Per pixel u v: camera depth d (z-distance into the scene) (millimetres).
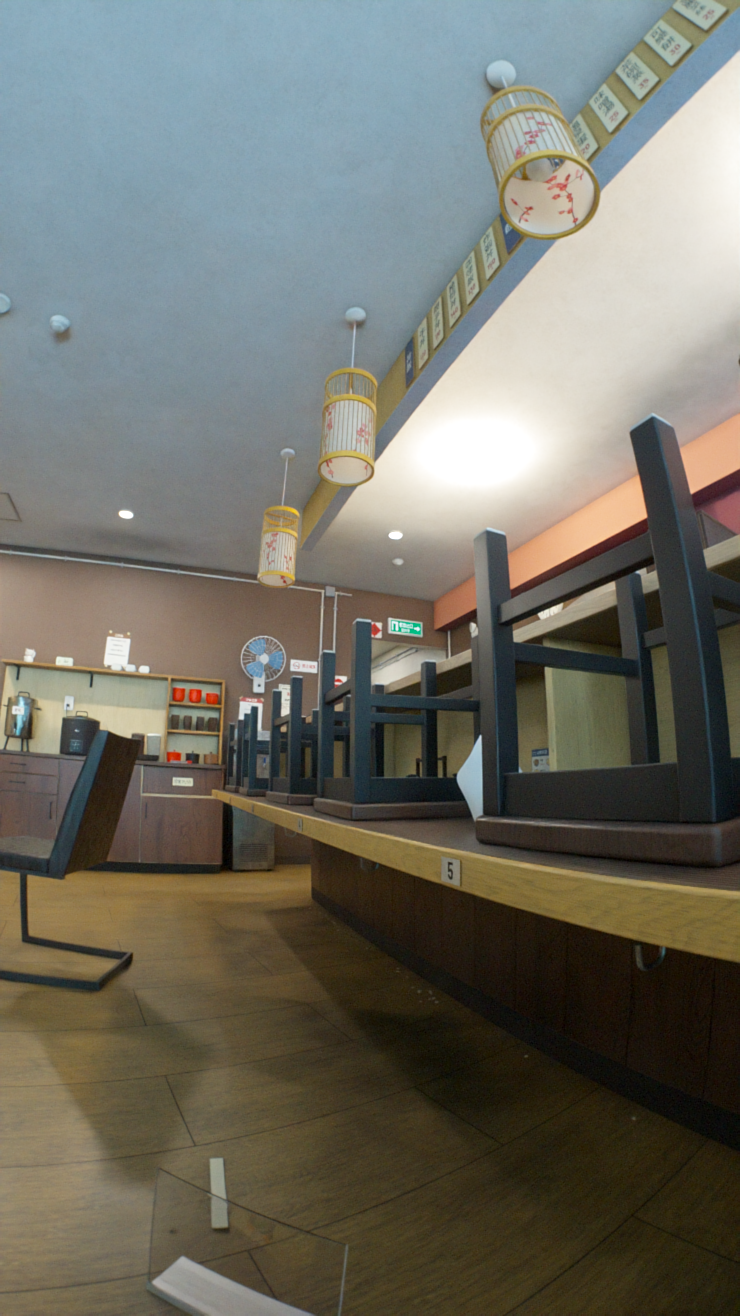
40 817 3388
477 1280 461
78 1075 932
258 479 3418
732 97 946
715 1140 701
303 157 1320
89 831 1671
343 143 1277
